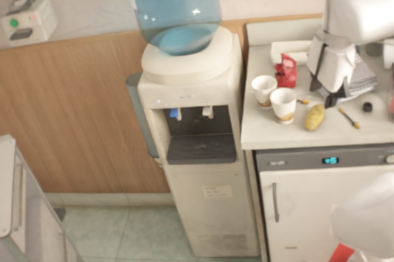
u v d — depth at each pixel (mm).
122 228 2328
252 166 1425
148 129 2058
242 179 1711
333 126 1295
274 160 1358
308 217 1511
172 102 1517
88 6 1697
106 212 2430
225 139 1736
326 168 1354
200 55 1454
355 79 1333
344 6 777
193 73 1434
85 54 1835
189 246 2173
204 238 1992
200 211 1866
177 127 1737
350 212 806
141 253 2189
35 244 1546
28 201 1717
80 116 2061
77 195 2443
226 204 1816
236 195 1773
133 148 2148
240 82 1626
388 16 754
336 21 839
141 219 2353
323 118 1328
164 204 2387
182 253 2149
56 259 1659
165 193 2327
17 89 2005
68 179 2367
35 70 1920
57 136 2167
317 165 1350
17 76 1955
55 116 2083
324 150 1315
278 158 1351
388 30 766
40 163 2318
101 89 1943
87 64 1866
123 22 1727
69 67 1888
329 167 1349
